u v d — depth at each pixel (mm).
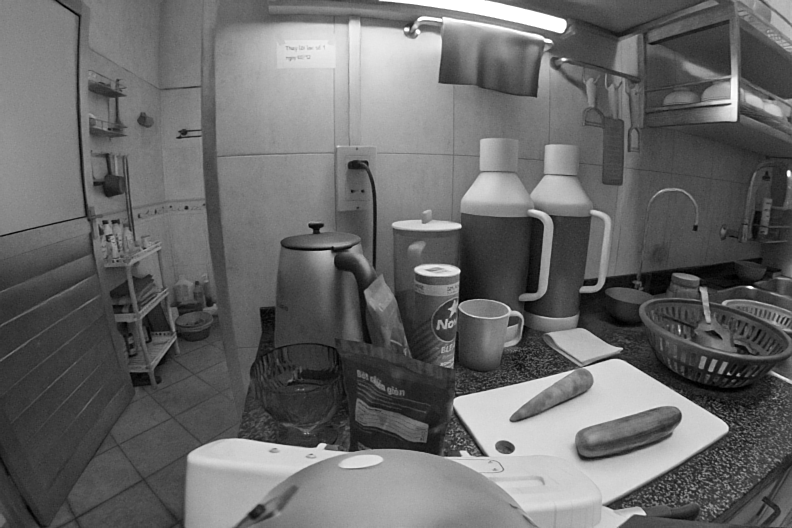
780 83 758
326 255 469
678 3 513
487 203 593
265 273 683
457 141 709
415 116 678
